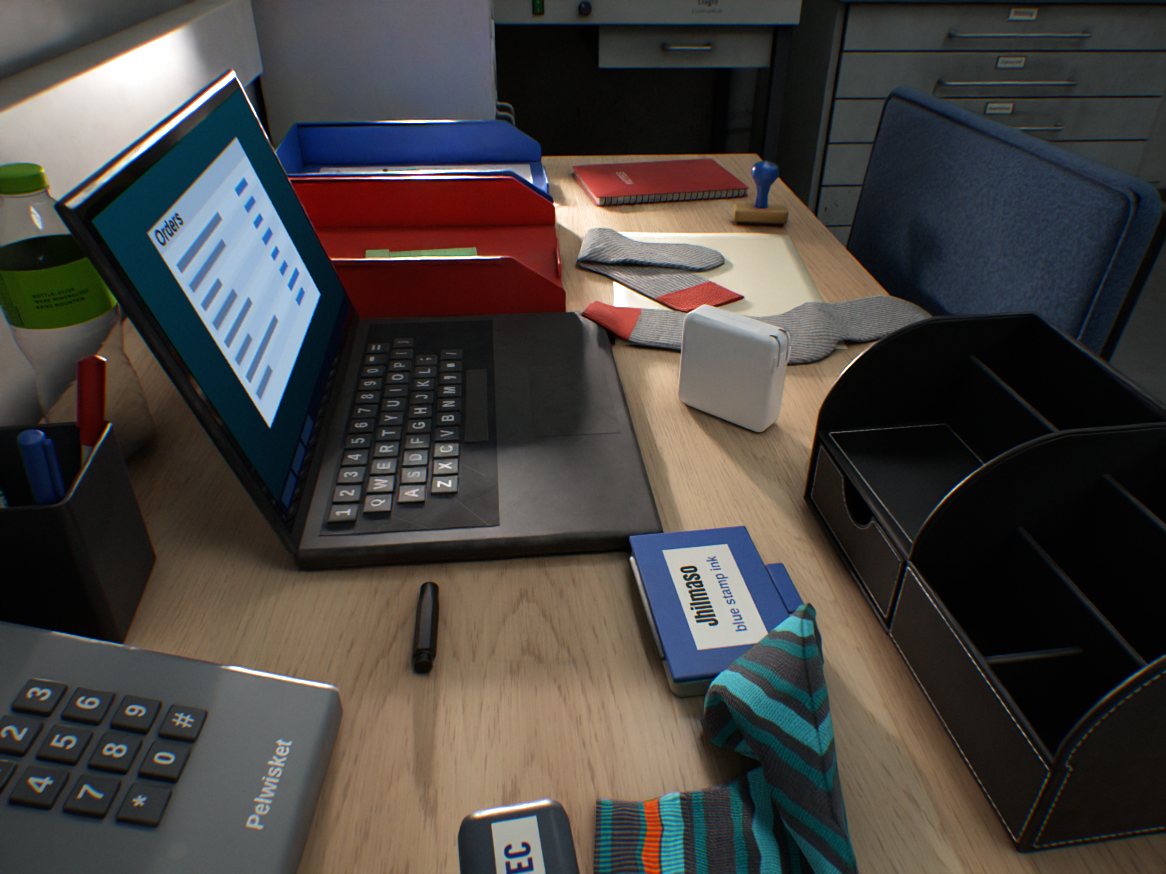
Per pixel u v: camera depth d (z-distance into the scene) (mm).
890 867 372
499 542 528
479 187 1011
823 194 2551
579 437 625
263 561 532
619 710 440
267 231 628
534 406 660
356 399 664
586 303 861
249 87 1319
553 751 419
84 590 442
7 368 661
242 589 511
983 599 473
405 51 1331
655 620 471
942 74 2398
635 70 3015
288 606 500
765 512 580
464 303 817
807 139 2563
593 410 657
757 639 458
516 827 287
